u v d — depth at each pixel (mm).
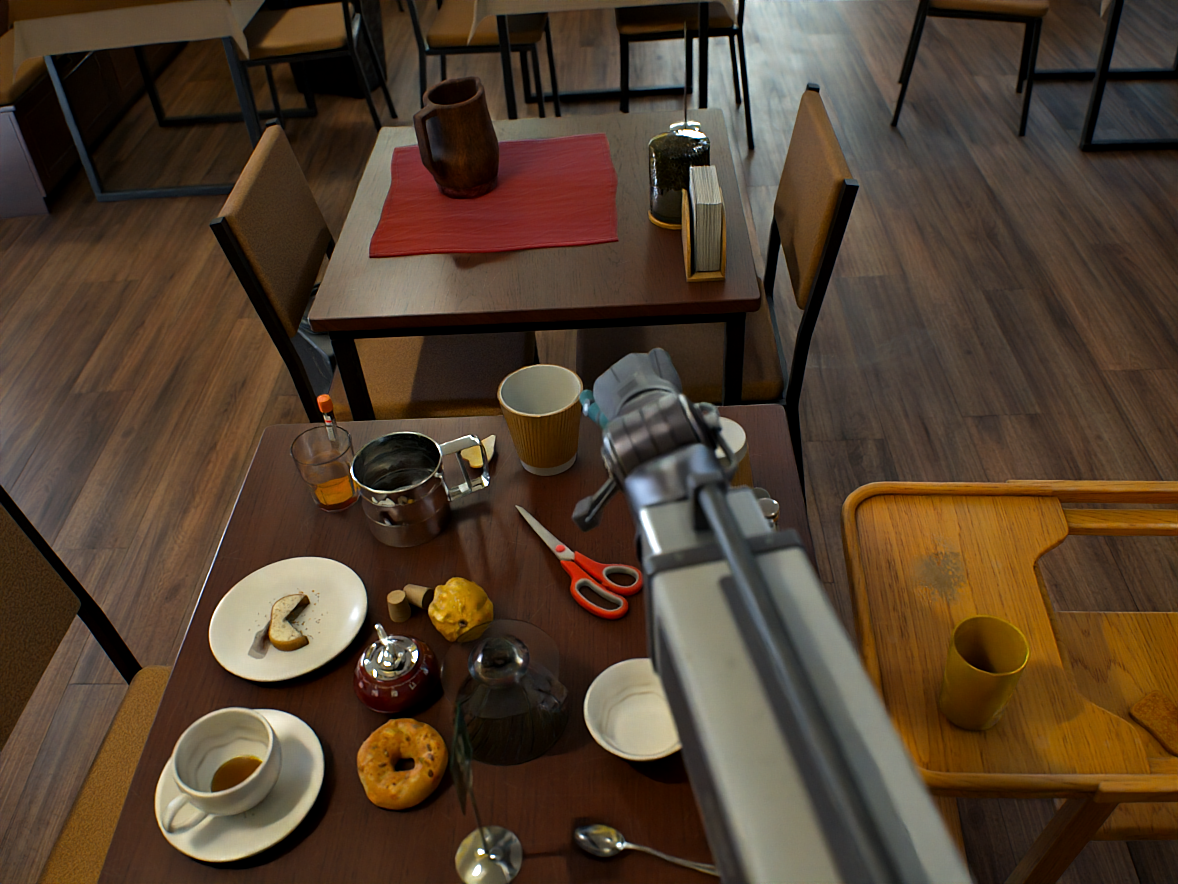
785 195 1895
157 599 2153
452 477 1267
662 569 587
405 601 1089
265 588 1134
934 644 1058
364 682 998
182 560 2234
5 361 2873
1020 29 4268
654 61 4210
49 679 2008
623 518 1194
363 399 1689
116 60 4012
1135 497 1196
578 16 4681
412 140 2017
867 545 1167
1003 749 962
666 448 720
